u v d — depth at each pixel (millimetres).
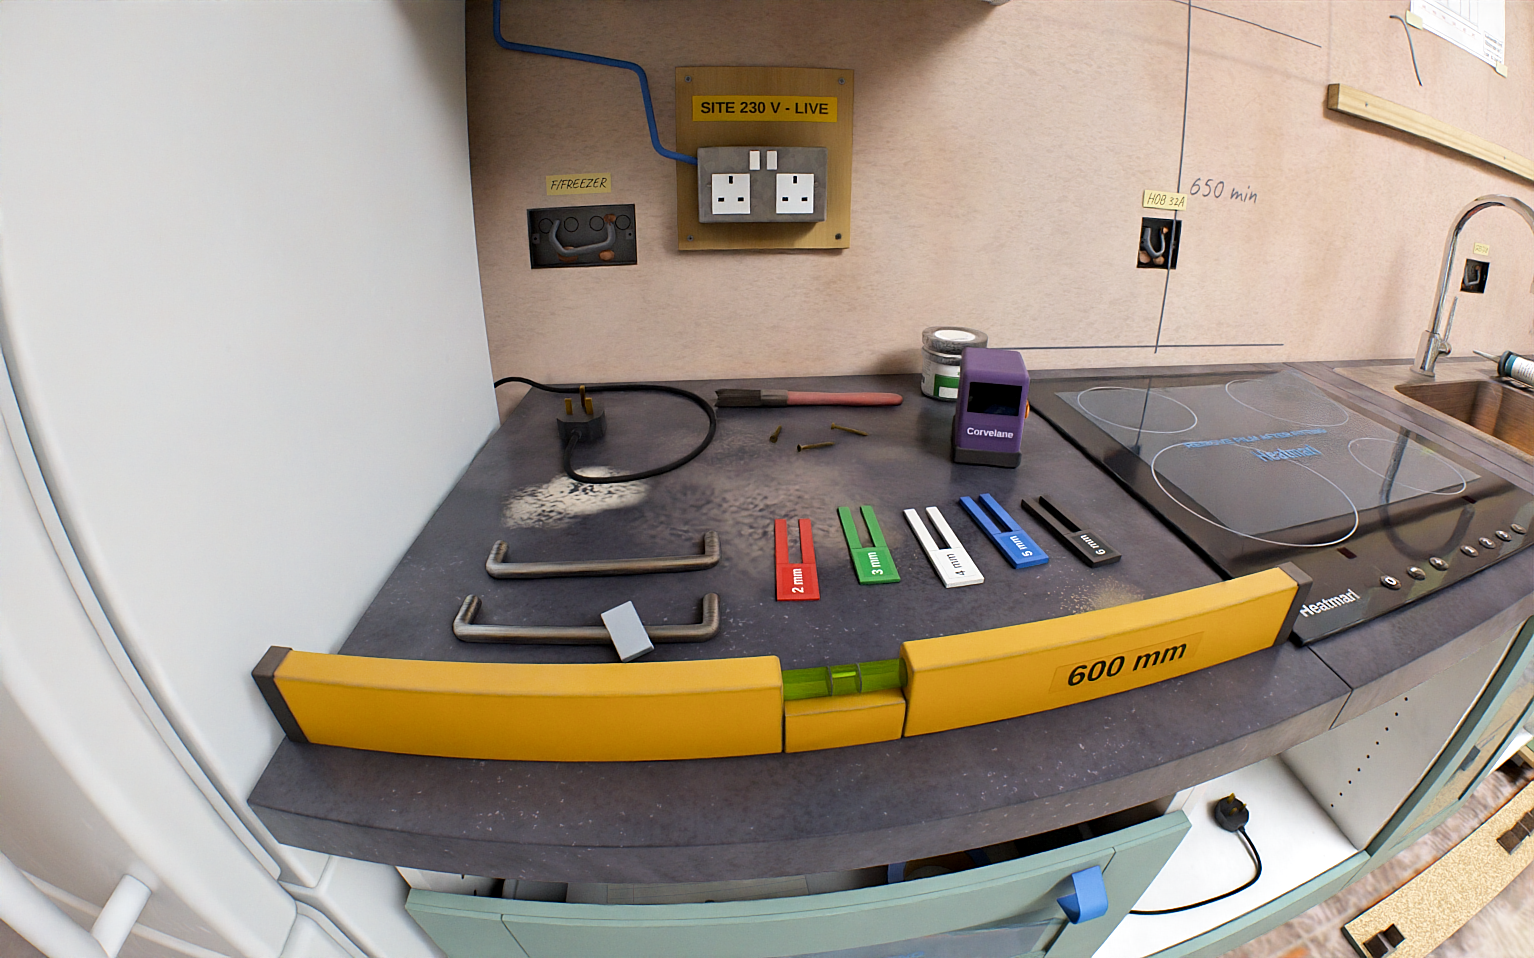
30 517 134
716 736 268
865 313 807
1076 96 743
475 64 641
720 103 686
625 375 793
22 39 113
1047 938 424
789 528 479
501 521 470
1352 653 304
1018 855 561
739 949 345
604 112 684
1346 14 735
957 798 252
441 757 255
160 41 189
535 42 644
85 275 166
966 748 280
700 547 452
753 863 238
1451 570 353
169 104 204
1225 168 801
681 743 267
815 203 698
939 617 379
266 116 283
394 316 463
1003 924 393
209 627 229
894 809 248
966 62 715
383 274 443
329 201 361
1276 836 683
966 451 577
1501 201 672
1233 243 843
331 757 239
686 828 236
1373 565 378
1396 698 622
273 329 306
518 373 773
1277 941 679
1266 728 267
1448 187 867
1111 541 453
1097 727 285
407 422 482
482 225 706
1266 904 592
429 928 310
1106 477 554
